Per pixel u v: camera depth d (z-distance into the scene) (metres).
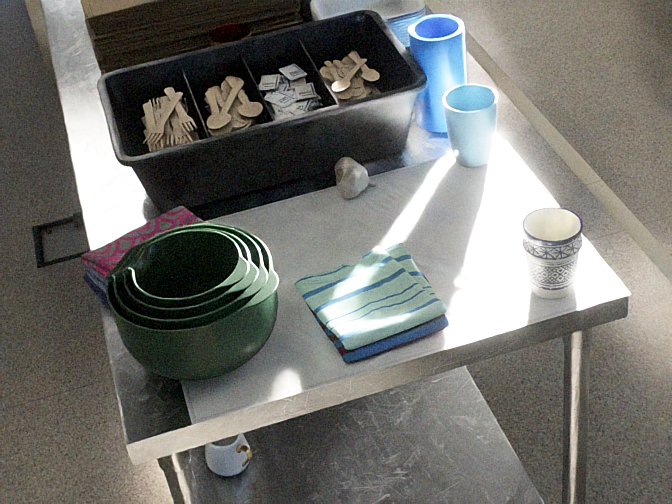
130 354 1.533
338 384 1.445
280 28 2.084
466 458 2.191
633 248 2.970
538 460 2.444
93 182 1.890
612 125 3.444
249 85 1.926
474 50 3.921
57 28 2.388
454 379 2.364
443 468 2.178
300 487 2.185
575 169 3.282
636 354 2.661
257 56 1.947
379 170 1.811
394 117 1.781
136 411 1.445
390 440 2.252
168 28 2.024
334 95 1.884
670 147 3.314
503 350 1.496
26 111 3.980
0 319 3.066
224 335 1.385
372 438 2.262
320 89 1.873
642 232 3.015
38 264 3.241
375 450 2.236
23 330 3.016
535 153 3.377
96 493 2.527
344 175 1.735
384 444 2.245
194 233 1.494
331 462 2.225
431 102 1.845
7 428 2.727
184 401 1.448
